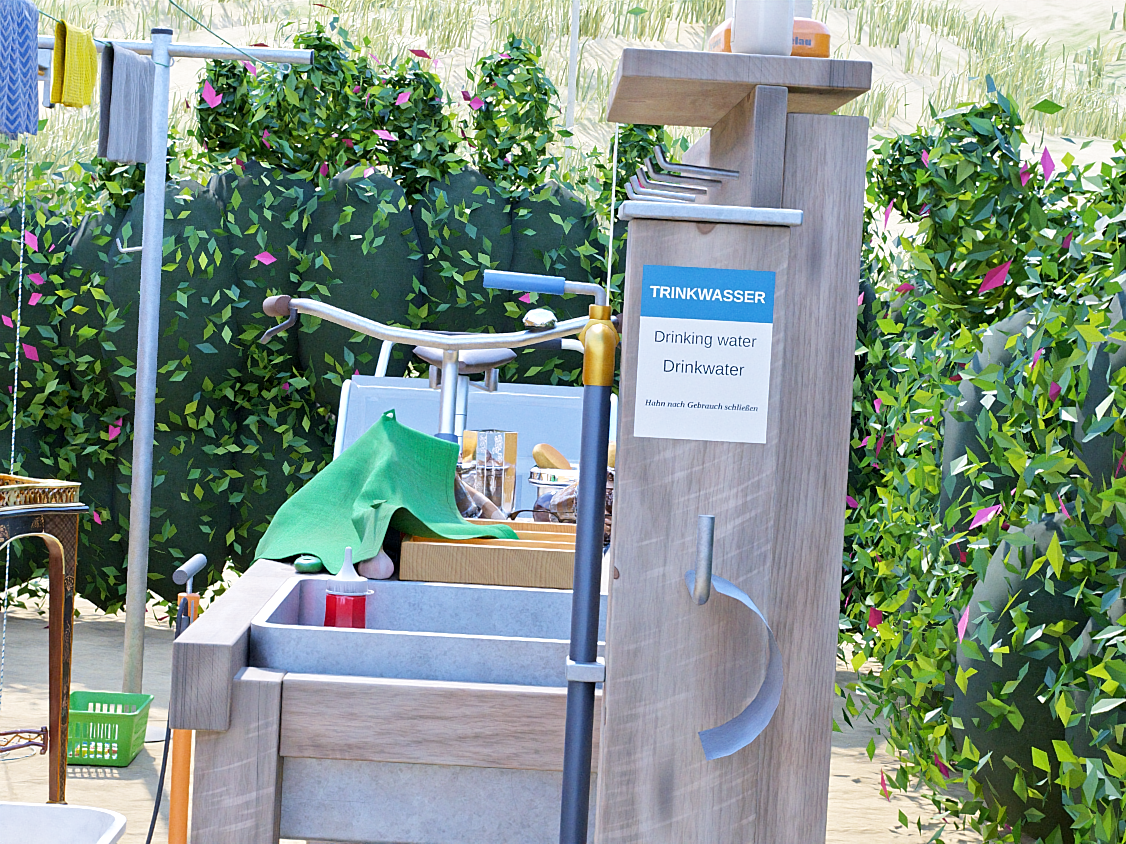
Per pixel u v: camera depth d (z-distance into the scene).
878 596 7.108
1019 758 4.971
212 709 2.252
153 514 7.997
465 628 2.717
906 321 8.006
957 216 4.975
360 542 2.888
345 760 2.350
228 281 8.042
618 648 2.039
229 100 8.057
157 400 7.898
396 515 2.784
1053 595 4.953
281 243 8.109
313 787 2.352
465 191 8.241
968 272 5.125
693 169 2.374
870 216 7.665
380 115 8.449
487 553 2.767
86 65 5.241
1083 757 4.788
